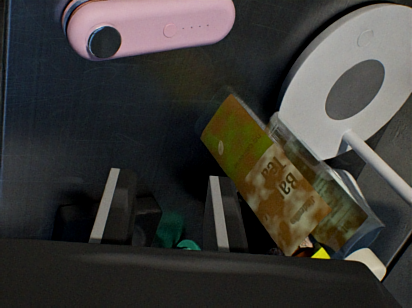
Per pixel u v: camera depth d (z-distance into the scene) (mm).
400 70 547
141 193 508
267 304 103
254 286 107
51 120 403
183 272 109
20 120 390
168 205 540
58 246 112
